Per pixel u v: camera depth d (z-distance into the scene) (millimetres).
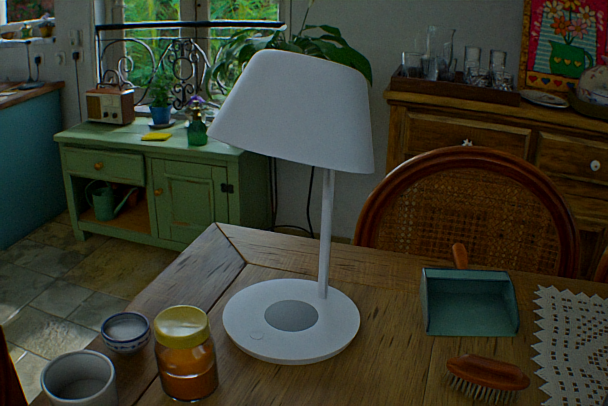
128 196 2400
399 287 793
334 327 675
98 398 495
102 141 2157
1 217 2297
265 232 956
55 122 2601
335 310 711
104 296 2061
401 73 1860
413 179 918
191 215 2188
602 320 686
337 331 667
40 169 2545
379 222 959
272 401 568
